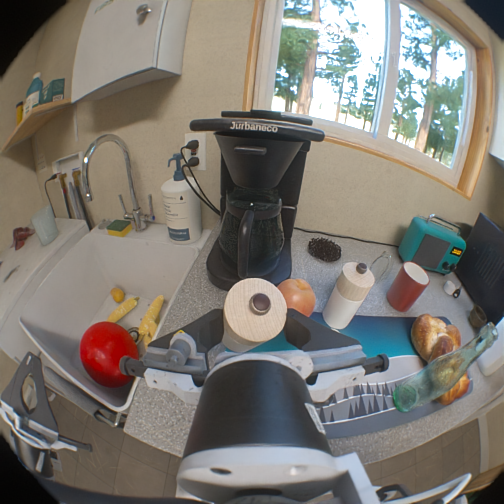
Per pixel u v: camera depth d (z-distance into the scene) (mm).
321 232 622
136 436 157
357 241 616
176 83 385
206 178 568
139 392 213
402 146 511
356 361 102
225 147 253
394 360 289
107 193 612
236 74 376
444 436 552
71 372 260
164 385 88
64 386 234
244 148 215
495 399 261
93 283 626
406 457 547
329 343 119
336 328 346
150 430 172
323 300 407
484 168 363
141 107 421
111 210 660
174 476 497
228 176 414
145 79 330
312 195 572
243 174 280
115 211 662
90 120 417
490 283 337
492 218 462
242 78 383
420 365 273
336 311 325
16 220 425
